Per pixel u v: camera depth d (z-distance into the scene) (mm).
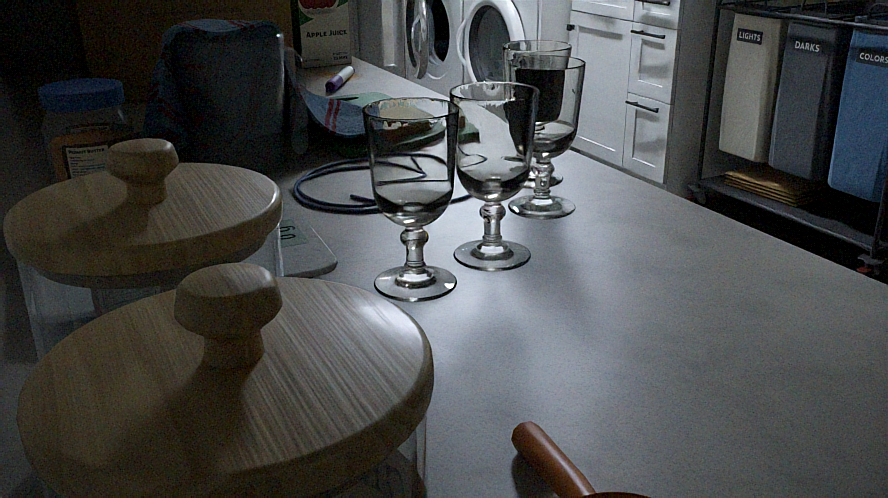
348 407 201
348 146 995
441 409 506
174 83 905
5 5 1425
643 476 446
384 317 243
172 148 333
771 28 2997
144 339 232
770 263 696
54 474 187
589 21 3647
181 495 178
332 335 233
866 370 542
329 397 205
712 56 3215
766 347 570
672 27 3201
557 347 572
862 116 2736
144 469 181
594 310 622
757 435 479
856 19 2695
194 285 212
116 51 1221
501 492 436
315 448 187
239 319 207
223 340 213
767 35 3015
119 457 185
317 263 662
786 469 451
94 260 294
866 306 624
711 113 3397
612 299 638
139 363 220
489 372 544
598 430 484
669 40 3228
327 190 880
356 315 244
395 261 709
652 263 699
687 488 437
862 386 525
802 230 3210
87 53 1205
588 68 3726
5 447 478
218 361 217
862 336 583
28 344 586
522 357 561
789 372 540
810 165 2949
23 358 568
